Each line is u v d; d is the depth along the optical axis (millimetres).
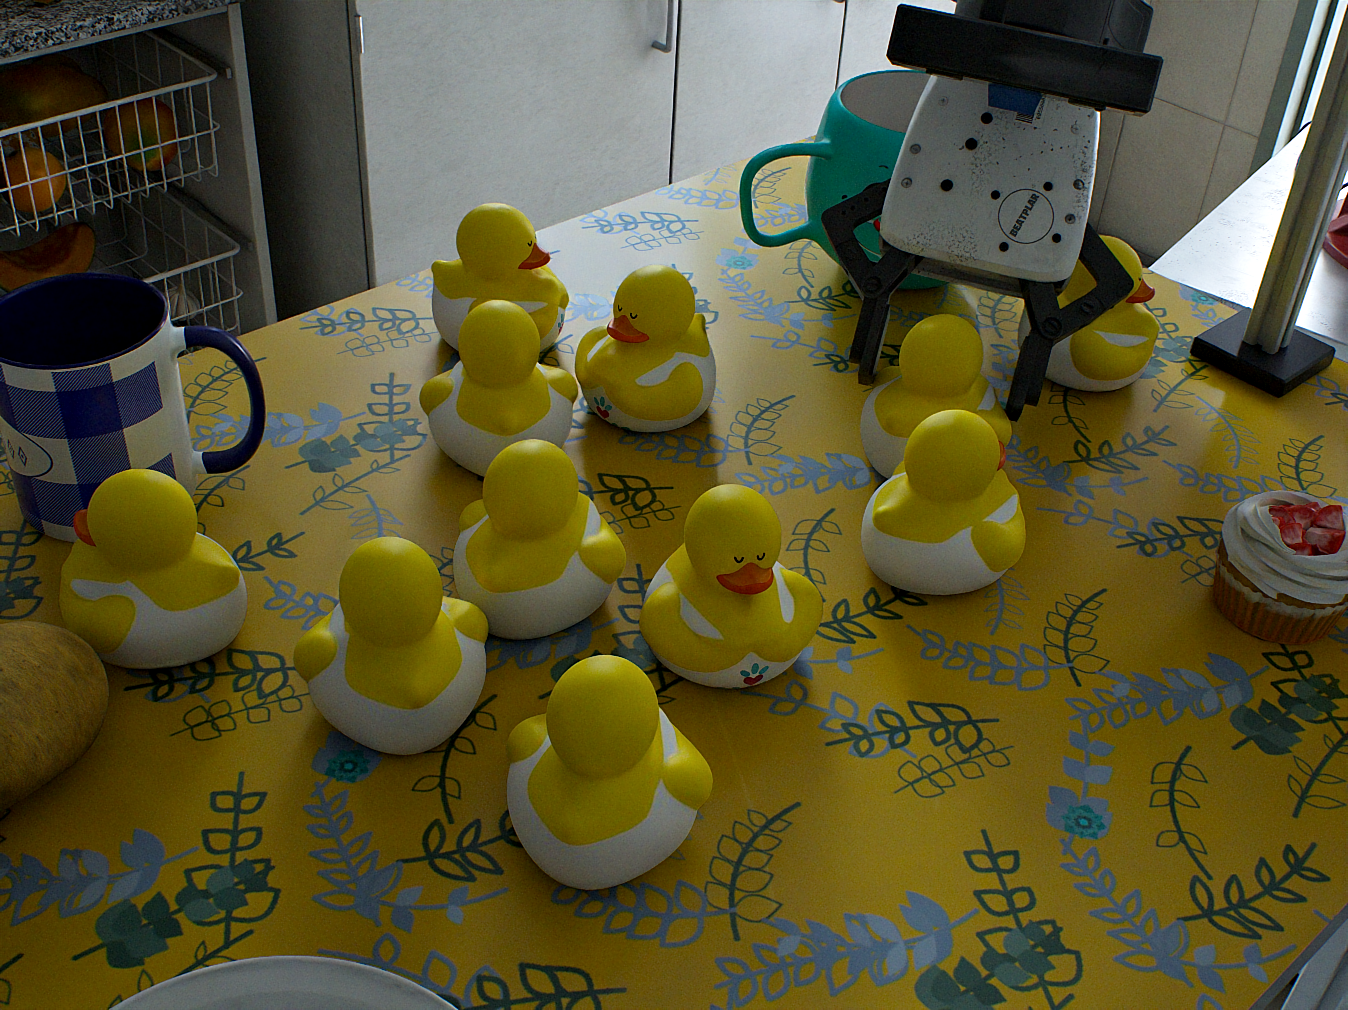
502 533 626
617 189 2024
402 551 563
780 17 2080
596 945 523
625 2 1870
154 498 586
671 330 744
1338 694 641
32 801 560
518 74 1808
